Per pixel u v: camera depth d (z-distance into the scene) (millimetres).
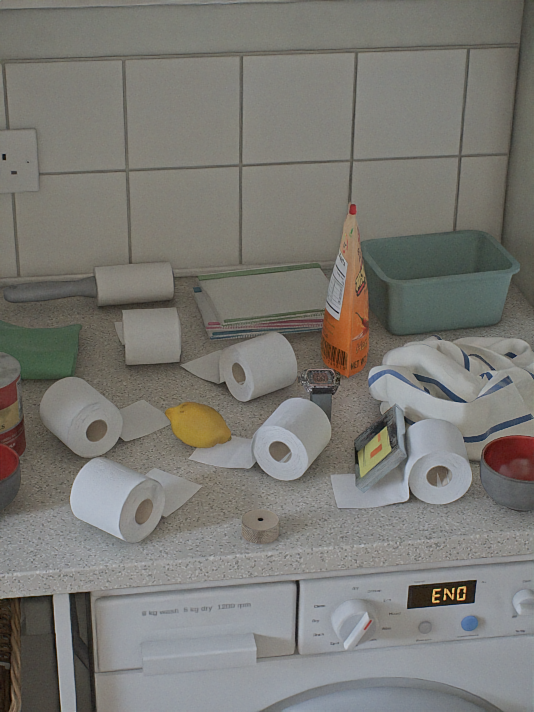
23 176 1898
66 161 1906
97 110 1880
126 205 1949
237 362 1695
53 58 1846
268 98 1908
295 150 1949
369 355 1814
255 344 1693
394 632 1579
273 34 1880
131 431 1642
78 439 1573
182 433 1594
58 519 1491
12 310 1910
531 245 1942
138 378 1754
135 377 1756
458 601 1571
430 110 1952
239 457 1597
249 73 1888
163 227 1972
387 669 1608
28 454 1600
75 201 1935
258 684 1590
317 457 1603
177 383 1744
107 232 1963
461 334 1867
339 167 1971
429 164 1989
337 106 1929
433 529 1485
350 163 1976
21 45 1836
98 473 1450
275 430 1537
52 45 1842
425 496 1522
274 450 1565
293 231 2005
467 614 1583
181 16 1850
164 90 1882
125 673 1554
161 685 1569
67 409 1574
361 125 1947
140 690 1568
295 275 1942
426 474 1510
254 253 2012
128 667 1545
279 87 1904
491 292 1854
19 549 1445
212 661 1525
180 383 1745
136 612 1512
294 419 1546
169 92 1884
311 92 1914
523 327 1887
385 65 1912
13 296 1883
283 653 1569
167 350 1754
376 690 1602
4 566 1420
